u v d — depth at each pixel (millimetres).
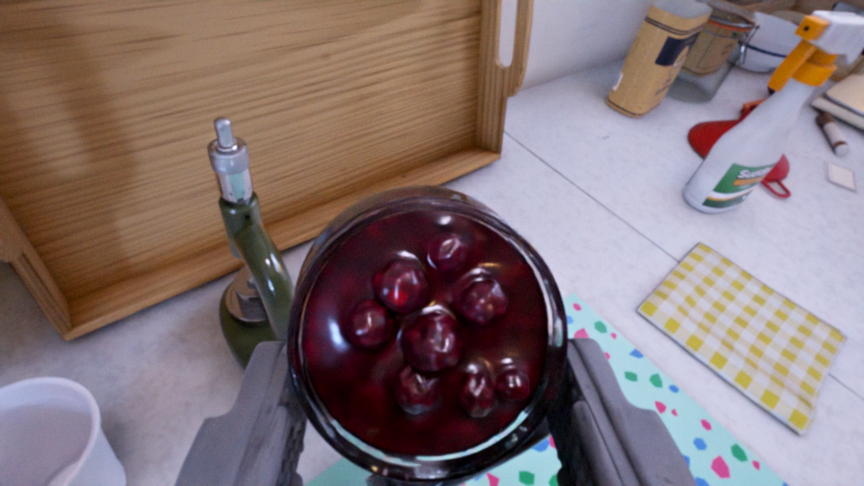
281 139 401
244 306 337
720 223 539
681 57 645
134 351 337
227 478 81
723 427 357
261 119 383
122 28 298
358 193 472
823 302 472
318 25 379
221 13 331
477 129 552
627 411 95
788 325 436
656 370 384
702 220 539
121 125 321
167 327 354
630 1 736
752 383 380
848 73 891
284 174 418
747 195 543
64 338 321
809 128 748
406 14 427
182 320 360
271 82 375
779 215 567
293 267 410
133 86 316
